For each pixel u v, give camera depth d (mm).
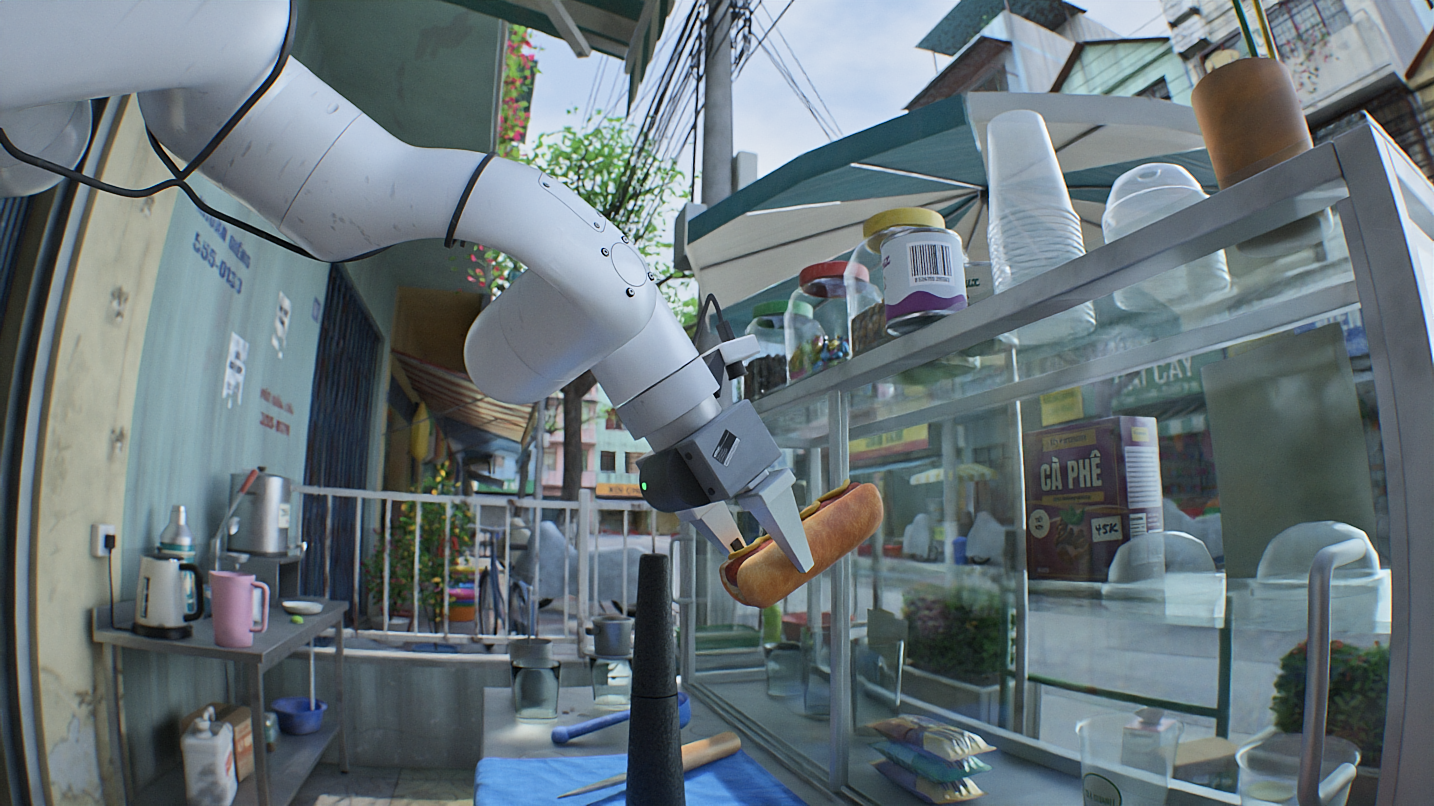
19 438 1055
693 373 475
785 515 467
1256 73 345
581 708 951
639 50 1885
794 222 2104
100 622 1237
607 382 474
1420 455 191
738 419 473
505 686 2655
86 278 1231
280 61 249
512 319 391
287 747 1911
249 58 234
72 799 978
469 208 326
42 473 1073
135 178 1405
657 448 485
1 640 922
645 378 462
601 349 393
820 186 1829
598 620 1025
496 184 337
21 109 170
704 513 529
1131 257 354
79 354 1228
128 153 1342
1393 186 207
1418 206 240
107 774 1170
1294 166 252
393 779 2262
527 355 395
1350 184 224
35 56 162
